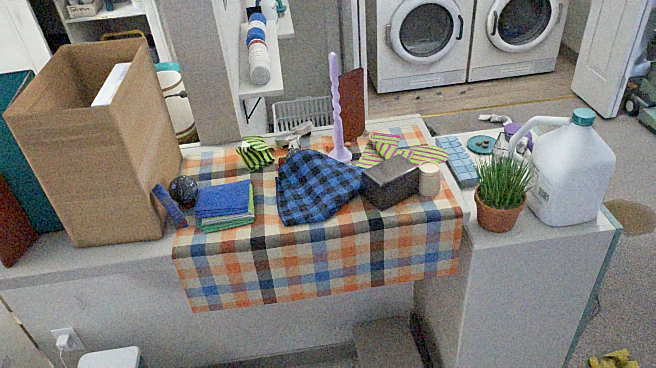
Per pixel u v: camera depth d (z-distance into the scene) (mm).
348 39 2576
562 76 3388
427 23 3521
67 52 1126
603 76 2896
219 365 1783
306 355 1814
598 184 1095
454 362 1450
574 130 1070
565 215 1137
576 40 3452
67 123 893
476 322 1303
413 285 1899
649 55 2770
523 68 3372
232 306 1165
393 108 3221
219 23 1223
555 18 3129
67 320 1556
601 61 2885
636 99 2907
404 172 1081
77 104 1159
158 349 1702
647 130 2833
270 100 2923
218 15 1225
